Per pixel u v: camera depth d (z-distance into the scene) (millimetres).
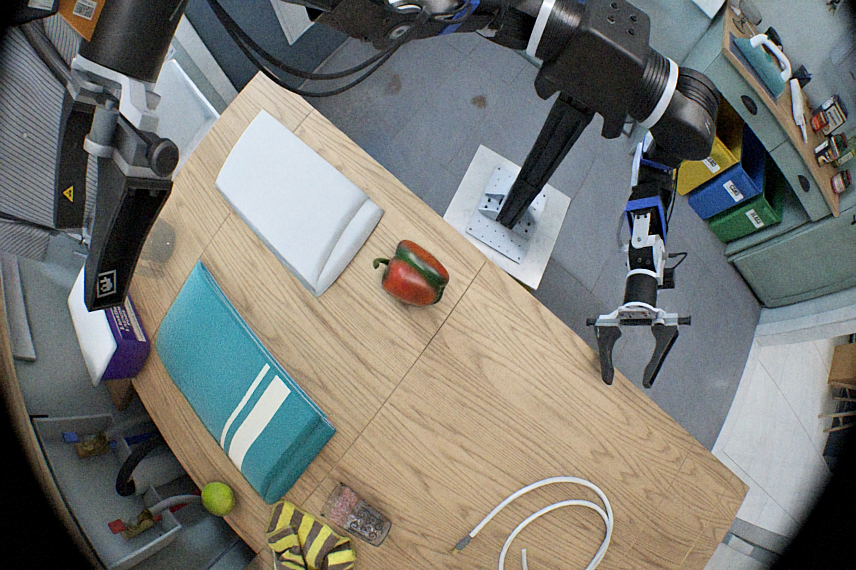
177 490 405
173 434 412
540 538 382
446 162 1636
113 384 423
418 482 416
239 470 395
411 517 398
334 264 500
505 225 1041
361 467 421
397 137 1674
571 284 1477
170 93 874
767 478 1042
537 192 759
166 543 266
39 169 293
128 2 87
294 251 505
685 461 400
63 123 110
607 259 1509
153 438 378
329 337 474
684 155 390
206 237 513
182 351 429
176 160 99
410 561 374
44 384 245
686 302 1437
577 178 1620
